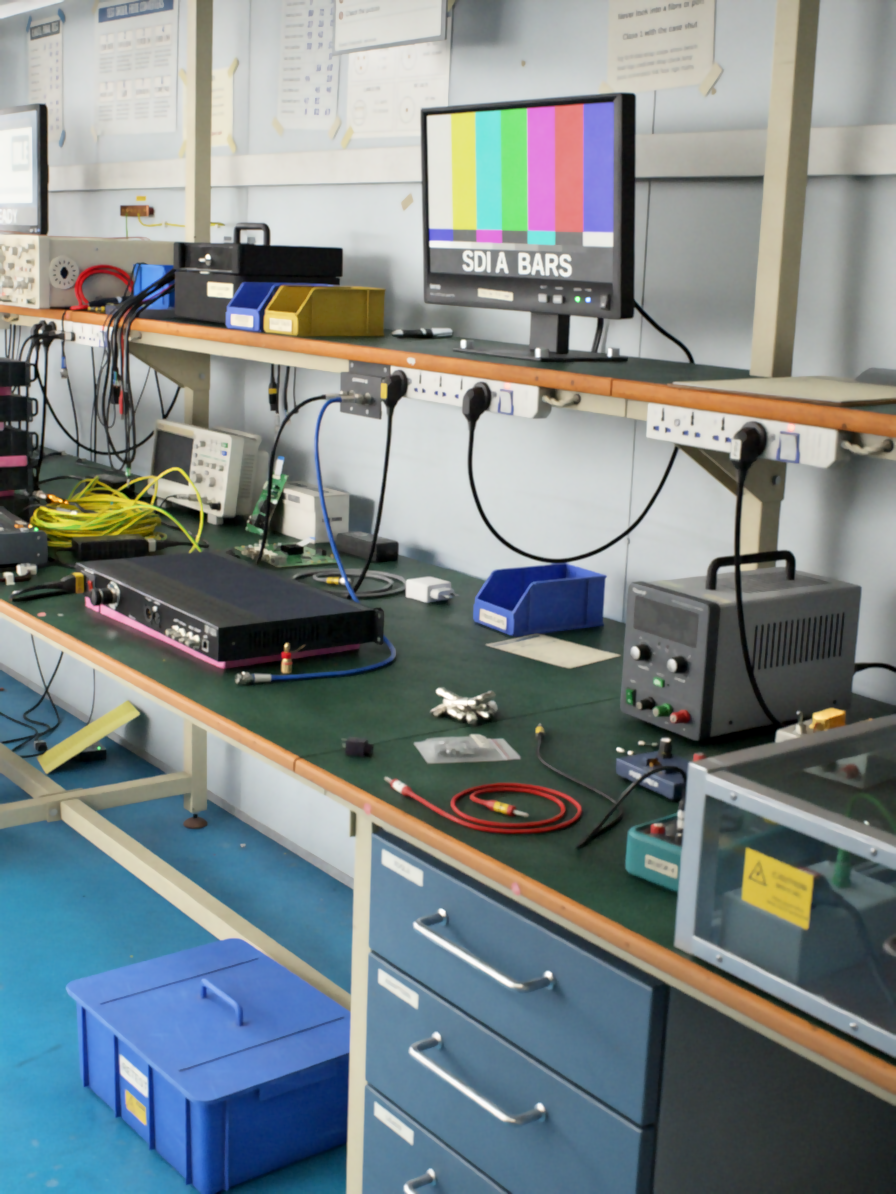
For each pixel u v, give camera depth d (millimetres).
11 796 3437
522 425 2472
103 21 3519
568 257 1978
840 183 1929
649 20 2159
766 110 2011
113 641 2037
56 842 3187
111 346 2757
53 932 2771
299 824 3163
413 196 2642
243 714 1744
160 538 2690
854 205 1915
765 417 1587
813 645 1767
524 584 2257
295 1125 2080
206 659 1958
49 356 3946
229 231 3153
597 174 1909
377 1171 1658
